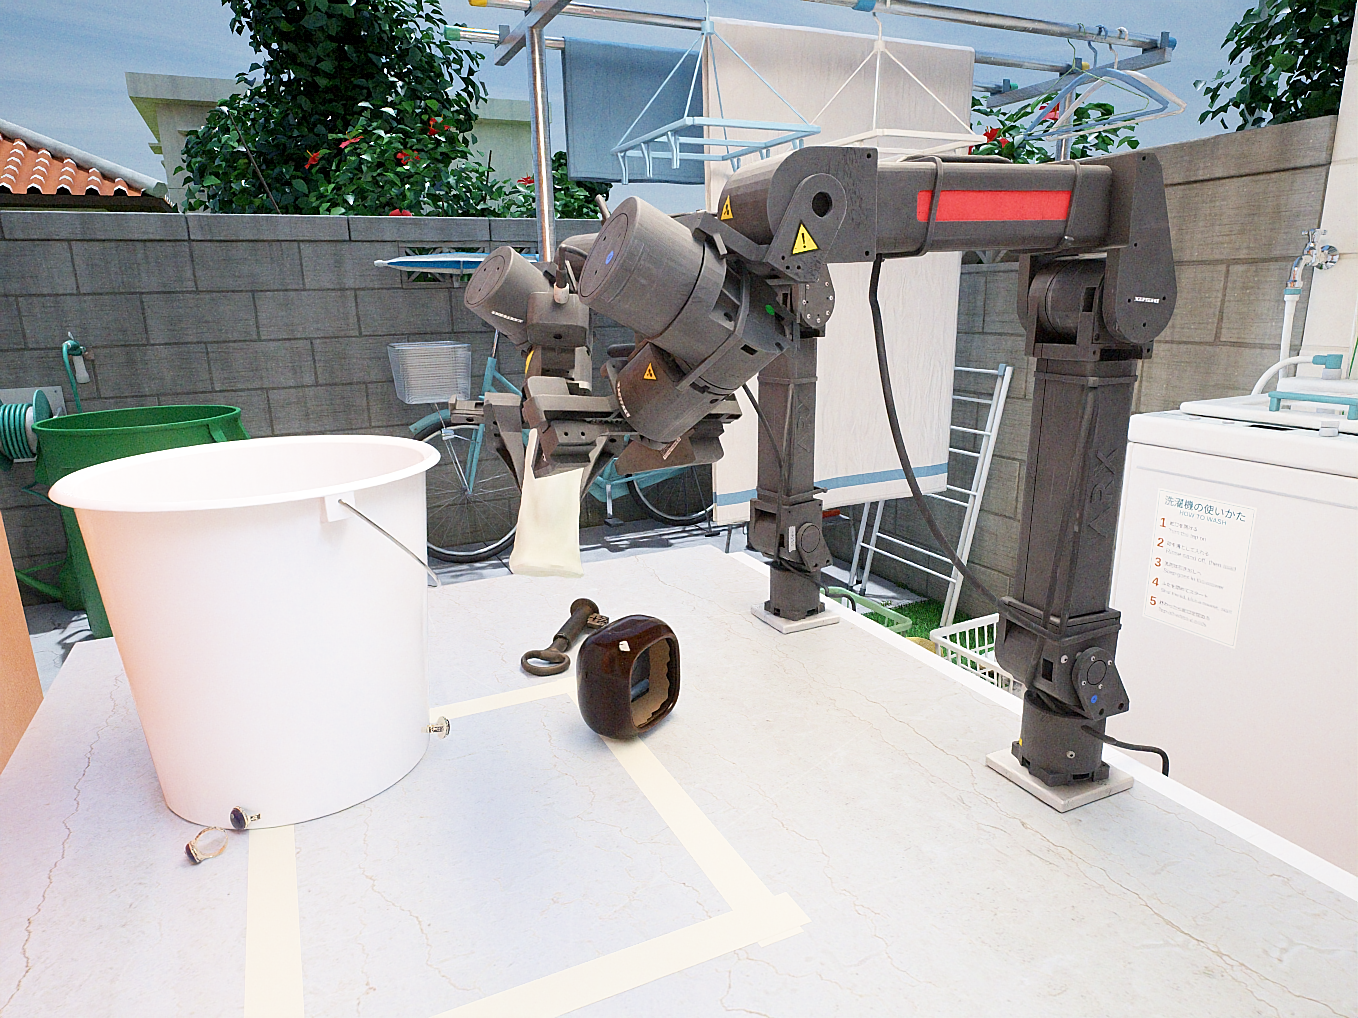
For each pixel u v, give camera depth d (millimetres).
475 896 575
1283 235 1995
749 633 1005
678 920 548
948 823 641
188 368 3487
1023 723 690
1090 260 577
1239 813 1620
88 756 764
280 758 637
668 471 4216
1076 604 622
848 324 2169
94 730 811
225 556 580
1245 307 2093
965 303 2921
